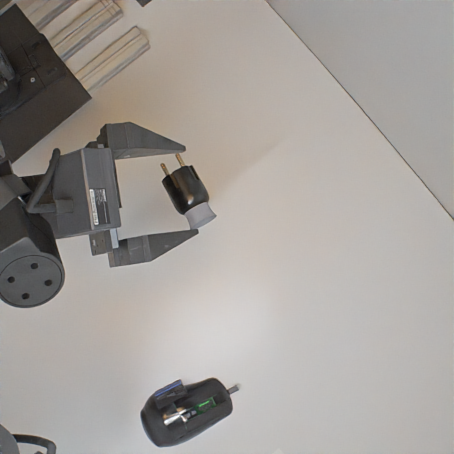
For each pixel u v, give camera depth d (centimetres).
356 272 99.0
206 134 100.3
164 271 98.7
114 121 100.4
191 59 101.2
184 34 101.5
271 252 99.1
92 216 57.1
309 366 97.9
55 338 97.8
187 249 99.0
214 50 101.4
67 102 96.8
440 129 82.2
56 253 58.8
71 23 98.5
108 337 97.9
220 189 99.7
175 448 96.7
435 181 95.6
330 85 101.2
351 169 100.2
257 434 97.0
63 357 97.6
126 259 67.2
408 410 97.5
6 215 58.1
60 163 58.9
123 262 68.5
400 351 98.2
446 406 97.6
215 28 101.7
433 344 98.3
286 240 99.3
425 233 99.6
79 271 98.6
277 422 97.2
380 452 97.0
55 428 96.7
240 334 98.1
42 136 96.4
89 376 97.4
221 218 99.4
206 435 96.9
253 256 99.0
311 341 98.2
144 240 66.3
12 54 96.3
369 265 99.1
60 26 101.5
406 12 68.8
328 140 100.5
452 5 60.3
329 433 97.1
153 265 98.8
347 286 98.8
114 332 98.0
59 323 98.0
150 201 99.5
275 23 101.8
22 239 55.5
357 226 99.5
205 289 98.6
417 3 65.6
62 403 97.0
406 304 98.7
